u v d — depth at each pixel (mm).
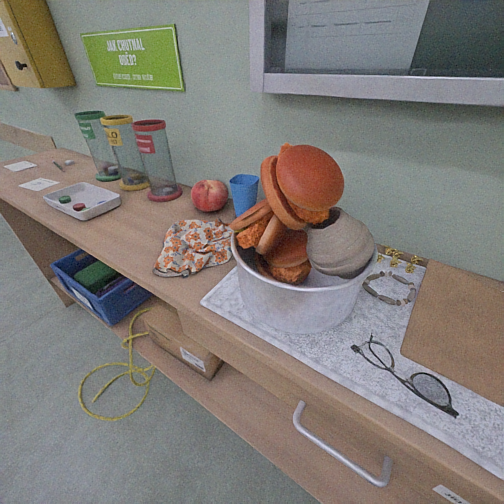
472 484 247
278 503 795
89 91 862
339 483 671
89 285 1161
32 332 1305
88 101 895
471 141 390
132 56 673
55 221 647
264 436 756
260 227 357
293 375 335
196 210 685
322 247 338
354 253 325
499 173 391
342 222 326
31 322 1355
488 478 246
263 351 355
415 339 357
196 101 638
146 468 867
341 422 345
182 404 1026
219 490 820
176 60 604
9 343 1256
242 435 759
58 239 1282
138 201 732
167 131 750
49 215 673
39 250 1228
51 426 969
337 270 339
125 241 573
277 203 305
